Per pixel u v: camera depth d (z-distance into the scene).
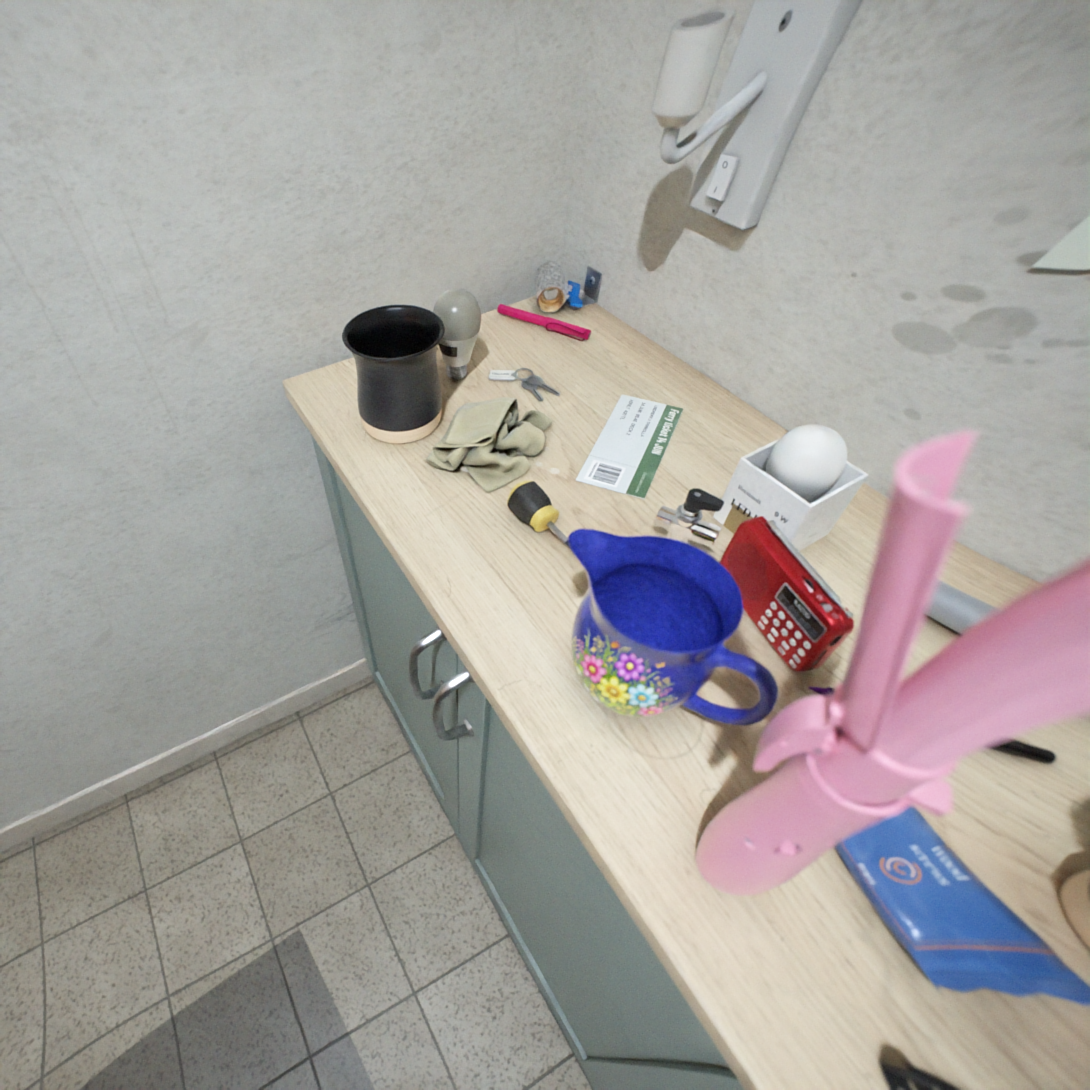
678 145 0.543
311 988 1.076
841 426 0.611
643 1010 0.552
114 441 0.772
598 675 0.417
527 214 0.820
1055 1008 0.360
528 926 0.898
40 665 0.972
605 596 0.473
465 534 0.598
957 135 0.479
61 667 0.996
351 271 0.762
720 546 0.568
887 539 0.177
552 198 0.820
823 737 0.250
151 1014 1.066
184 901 1.179
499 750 0.647
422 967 1.087
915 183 0.498
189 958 1.117
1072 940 0.376
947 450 0.172
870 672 0.208
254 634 1.165
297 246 0.711
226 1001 1.072
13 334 0.638
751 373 0.682
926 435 0.545
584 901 0.585
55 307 0.639
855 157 0.522
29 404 0.694
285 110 0.613
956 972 0.355
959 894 0.369
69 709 1.073
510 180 0.775
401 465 0.670
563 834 0.560
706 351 0.726
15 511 0.775
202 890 1.190
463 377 0.767
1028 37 0.457
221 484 0.891
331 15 0.583
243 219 0.665
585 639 0.417
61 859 1.242
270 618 1.154
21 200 0.569
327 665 1.361
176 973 1.103
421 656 0.824
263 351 0.781
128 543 0.888
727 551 0.524
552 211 0.834
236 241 0.677
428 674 0.829
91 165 0.574
